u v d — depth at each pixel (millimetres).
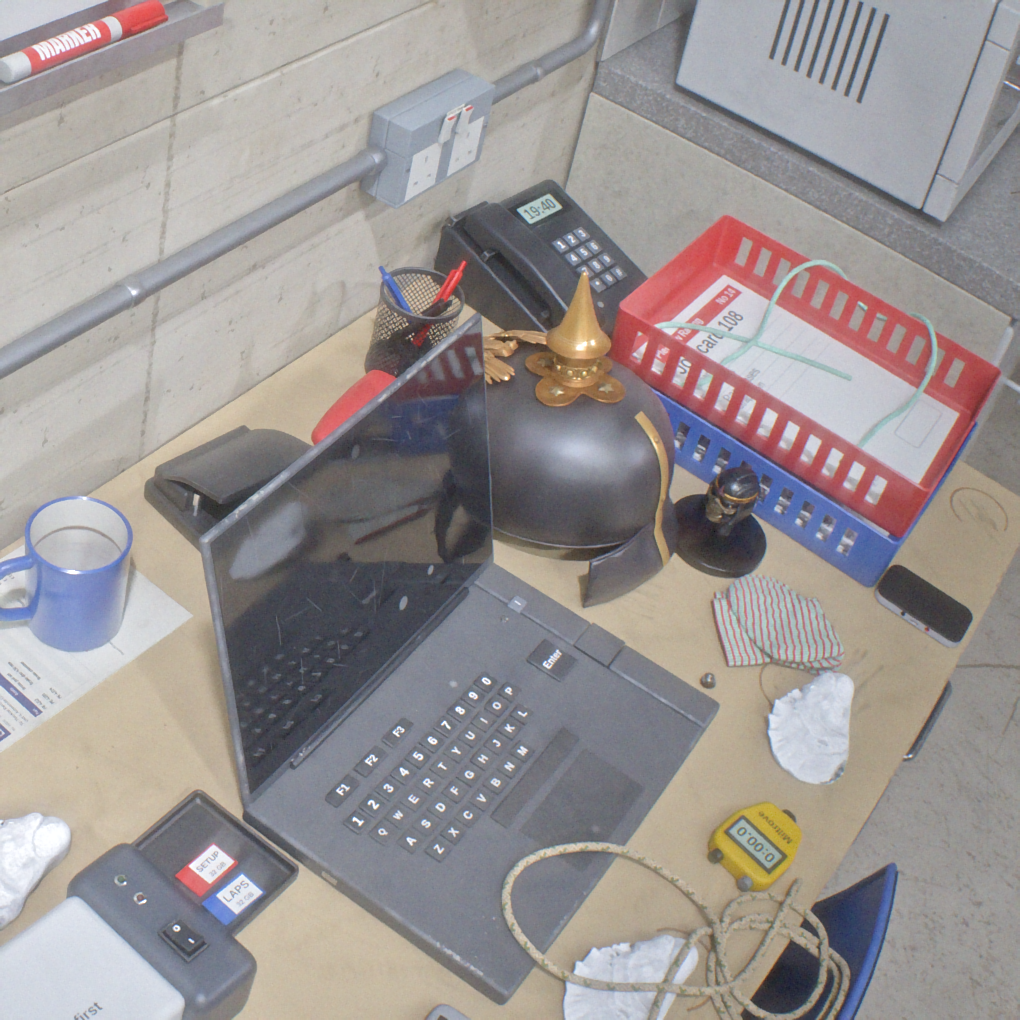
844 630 1187
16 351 1086
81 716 1099
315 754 1054
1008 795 1895
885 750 1082
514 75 1476
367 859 984
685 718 1086
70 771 1059
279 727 1020
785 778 1063
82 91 1025
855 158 1458
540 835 1000
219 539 922
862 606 1209
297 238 1349
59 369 1177
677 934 955
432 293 1544
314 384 1417
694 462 1329
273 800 1021
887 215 1445
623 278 1524
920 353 1346
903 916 1742
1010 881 1775
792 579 1235
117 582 1109
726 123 1560
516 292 1474
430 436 1088
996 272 1368
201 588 1207
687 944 908
